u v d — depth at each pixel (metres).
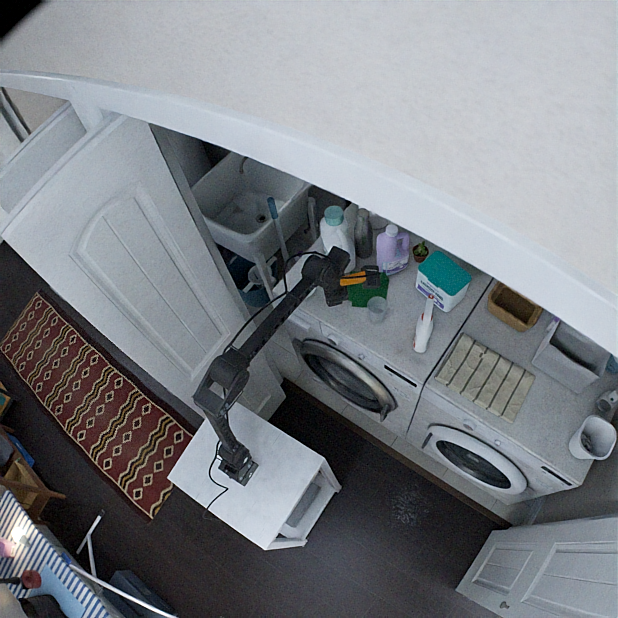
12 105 1.344
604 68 0.226
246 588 2.287
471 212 0.453
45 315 2.842
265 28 0.357
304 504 2.129
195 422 2.587
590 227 0.374
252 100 0.485
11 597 1.423
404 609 2.252
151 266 1.078
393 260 1.661
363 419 2.589
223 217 2.384
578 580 1.069
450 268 1.605
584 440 1.481
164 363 1.379
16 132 1.456
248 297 2.669
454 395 1.599
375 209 0.542
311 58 0.375
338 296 1.384
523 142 0.340
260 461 1.525
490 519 2.402
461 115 0.353
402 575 2.313
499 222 0.450
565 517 1.852
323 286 1.302
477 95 0.322
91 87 0.599
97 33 0.459
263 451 1.536
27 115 1.473
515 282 0.501
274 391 2.399
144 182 0.870
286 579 2.307
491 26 0.250
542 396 1.595
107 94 0.607
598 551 1.073
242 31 0.373
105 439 2.544
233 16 0.354
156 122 0.625
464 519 2.406
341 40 0.336
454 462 2.154
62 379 2.675
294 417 2.595
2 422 2.580
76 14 0.421
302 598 2.273
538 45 0.243
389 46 0.319
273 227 2.073
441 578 2.304
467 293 1.728
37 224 0.673
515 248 0.445
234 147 0.584
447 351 1.652
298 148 0.504
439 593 2.277
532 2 0.210
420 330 1.514
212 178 2.160
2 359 2.732
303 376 2.672
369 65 0.352
